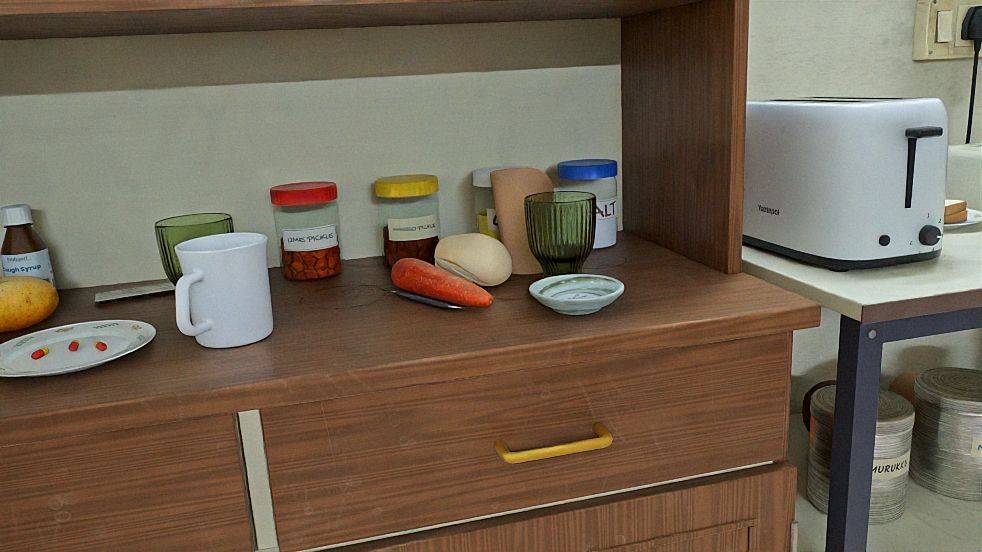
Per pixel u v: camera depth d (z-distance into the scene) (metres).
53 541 0.634
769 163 0.959
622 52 1.086
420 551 0.724
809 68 1.192
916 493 1.057
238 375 0.649
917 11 1.212
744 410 0.782
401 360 0.664
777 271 0.901
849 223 0.861
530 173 0.960
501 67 1.052
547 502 0.747
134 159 0.962
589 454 0.747
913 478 1.086
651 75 1.007
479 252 0.851
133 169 0.964
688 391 0.759
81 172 0.950
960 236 1.024
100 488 0.634
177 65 0.950
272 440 0.662
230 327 0.712
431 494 0.713
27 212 0.878
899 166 0.850
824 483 1.010
